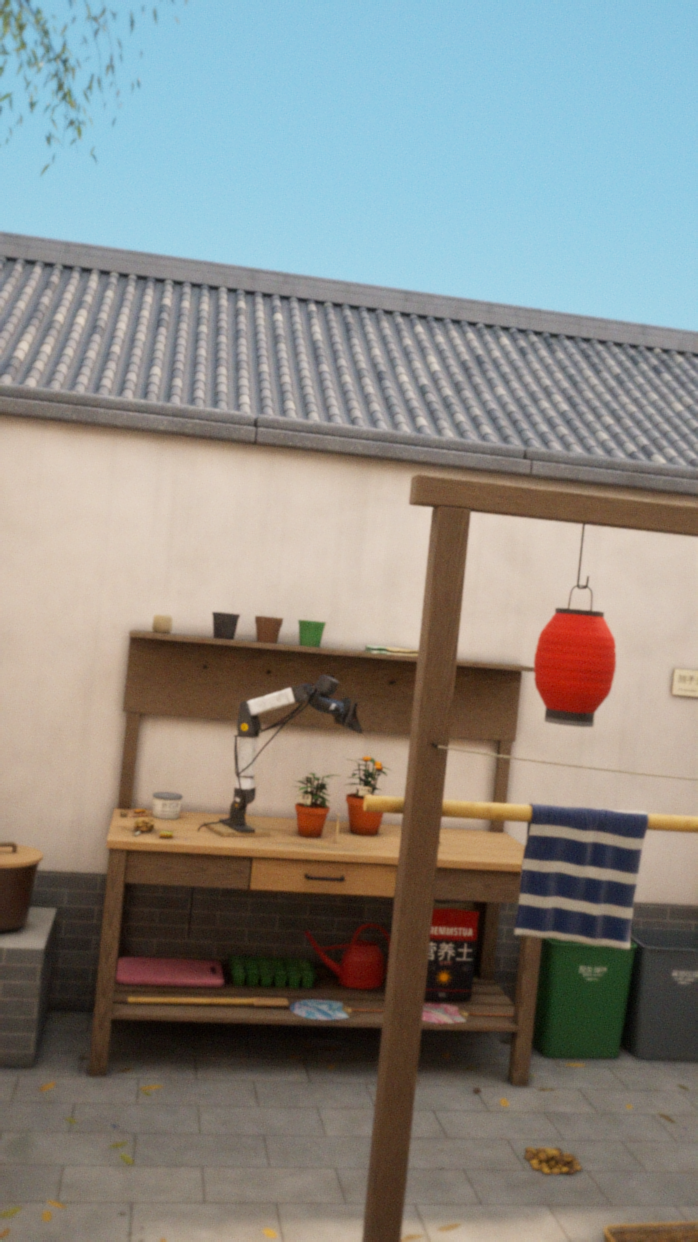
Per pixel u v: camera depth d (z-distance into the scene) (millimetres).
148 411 4449
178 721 4478
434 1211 3203
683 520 2792
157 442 4434
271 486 4512
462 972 4320
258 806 4540
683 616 4815
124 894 4456
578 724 2735
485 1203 3273
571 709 2732
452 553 2693
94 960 4445
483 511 2726
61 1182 3169
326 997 4242
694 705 4835
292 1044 4312
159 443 4436
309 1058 4197
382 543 4593
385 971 4437
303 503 4535
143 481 4430
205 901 4510
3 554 4351
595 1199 3357
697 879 4859
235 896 4529
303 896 4574
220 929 4522
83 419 4322
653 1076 4338
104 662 4425
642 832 2880
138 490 4427
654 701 4804
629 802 4798
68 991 4431
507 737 4659
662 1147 3741
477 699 4634
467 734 4631
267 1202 3166
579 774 4758
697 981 4503
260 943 4551
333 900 4595
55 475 4374
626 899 2878
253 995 4197
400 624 4614
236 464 4487
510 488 2717
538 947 4123
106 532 4412
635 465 4786
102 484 4404
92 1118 3565
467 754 4676
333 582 4564
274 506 4516
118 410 4433
